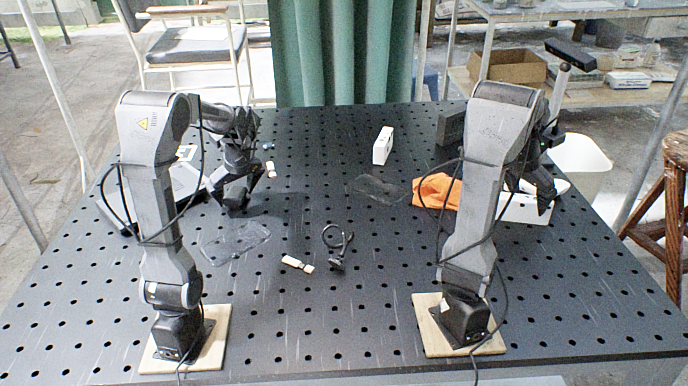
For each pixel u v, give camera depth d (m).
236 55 2.473
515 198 1.046
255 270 0.962
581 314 0.849
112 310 0.882
